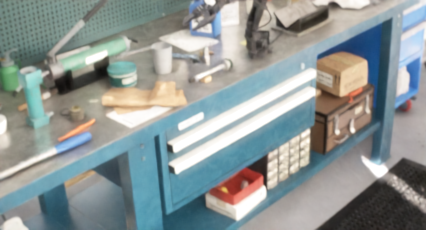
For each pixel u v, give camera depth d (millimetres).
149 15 2743
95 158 1797
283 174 2741
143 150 1974
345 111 2938
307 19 2614
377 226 2833
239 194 2497
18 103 2085
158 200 2097
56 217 2570
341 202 3030
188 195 2208
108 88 2158
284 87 2391
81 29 2528
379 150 3271
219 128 2220
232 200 2490
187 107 2017
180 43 2502
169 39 2547
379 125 3201
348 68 2914
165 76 2226
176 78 2206
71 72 2119
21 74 1849
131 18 2674
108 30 2604
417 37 3544
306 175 2802
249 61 2314
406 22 3382
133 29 2675
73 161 1744
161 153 2039
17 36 2319
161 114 1971
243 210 2529
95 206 2632
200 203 2626
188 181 2185
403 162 3308
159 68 2236
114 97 2023
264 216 2963
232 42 2490
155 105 2027
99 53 2203
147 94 2075
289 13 2618
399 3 2873
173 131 2048
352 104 2969
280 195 2692
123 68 2150
